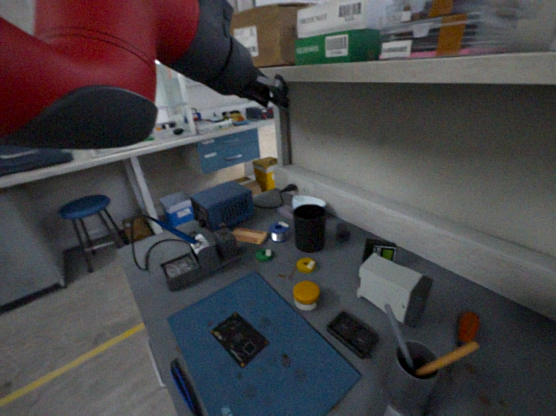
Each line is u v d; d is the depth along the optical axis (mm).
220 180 2778
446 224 552
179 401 368
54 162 1459
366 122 648
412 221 586
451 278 536
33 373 1202
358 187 742
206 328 469
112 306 1533
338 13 356
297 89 795
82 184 2016
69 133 165
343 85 662
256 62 521
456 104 483
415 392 318
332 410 346
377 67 292
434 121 524
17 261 1476
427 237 567
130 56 193
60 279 1661
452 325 443
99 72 168
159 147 1707
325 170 824
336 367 393
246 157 2193
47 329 1417
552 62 188
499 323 439
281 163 929
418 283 432
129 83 190
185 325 477
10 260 1454
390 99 579
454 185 536
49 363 1242
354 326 453
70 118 157
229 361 412
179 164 2445
